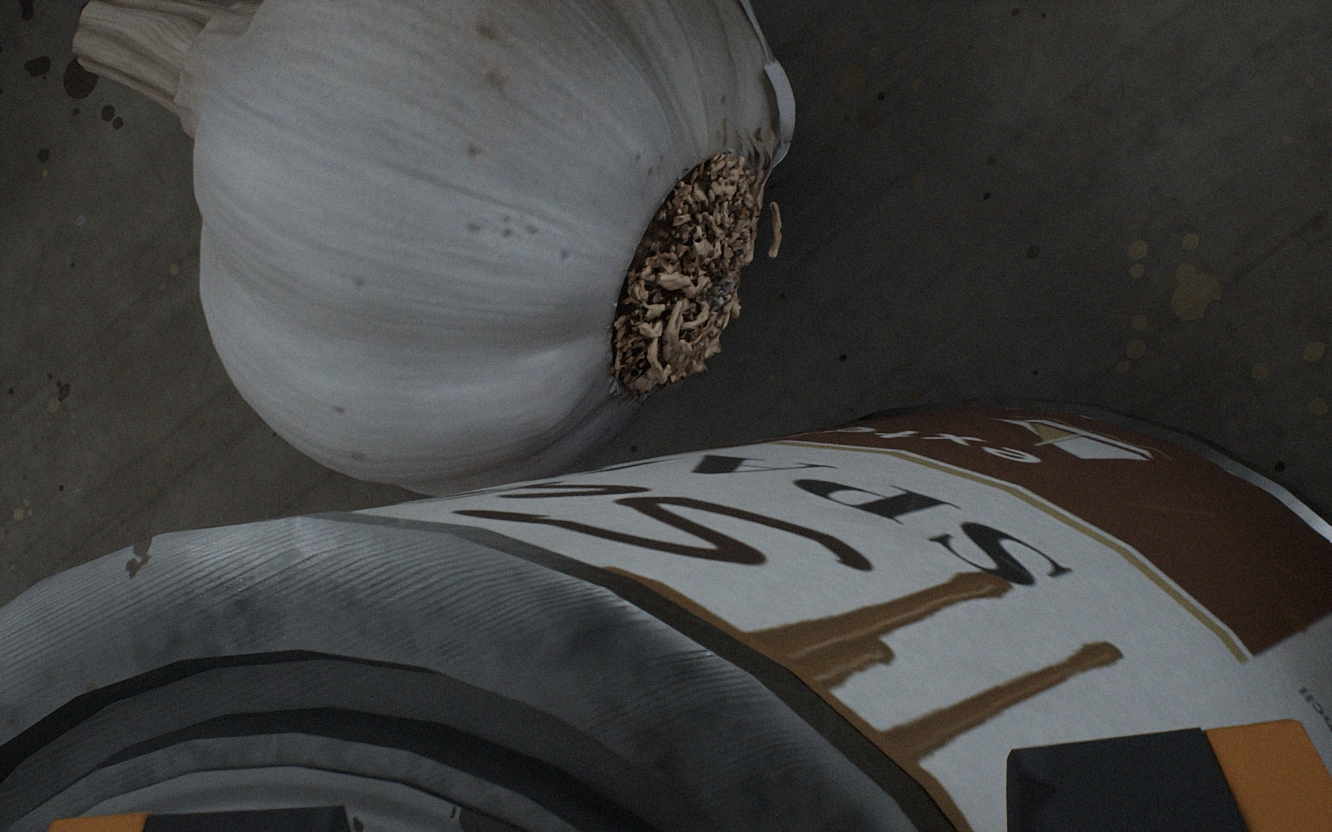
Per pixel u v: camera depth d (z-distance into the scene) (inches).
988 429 10.18
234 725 7.16
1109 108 11.07
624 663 6.60
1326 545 10.41
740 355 11.85
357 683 7.08
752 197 10.83
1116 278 11.10
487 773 6.77
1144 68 11.00
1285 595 9.56
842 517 8.13
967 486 8.99
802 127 11.67
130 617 7.24
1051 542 8.70
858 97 11.55
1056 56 11.16
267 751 7.02
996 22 11.26
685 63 10.43
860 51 11.53
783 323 11.76
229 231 10.18
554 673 6.69
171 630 7.18
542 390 10.29
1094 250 11.13
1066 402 11.07
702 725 6.52
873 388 11.59
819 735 6.43
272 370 10.36
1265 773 5.27
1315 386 10.76
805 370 11.73
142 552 7.24
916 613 7.51
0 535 13.69
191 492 13.15
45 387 13.51
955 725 6.99
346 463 10.48
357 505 12.75
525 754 6.87
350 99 9.93
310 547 6.98
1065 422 10.66
